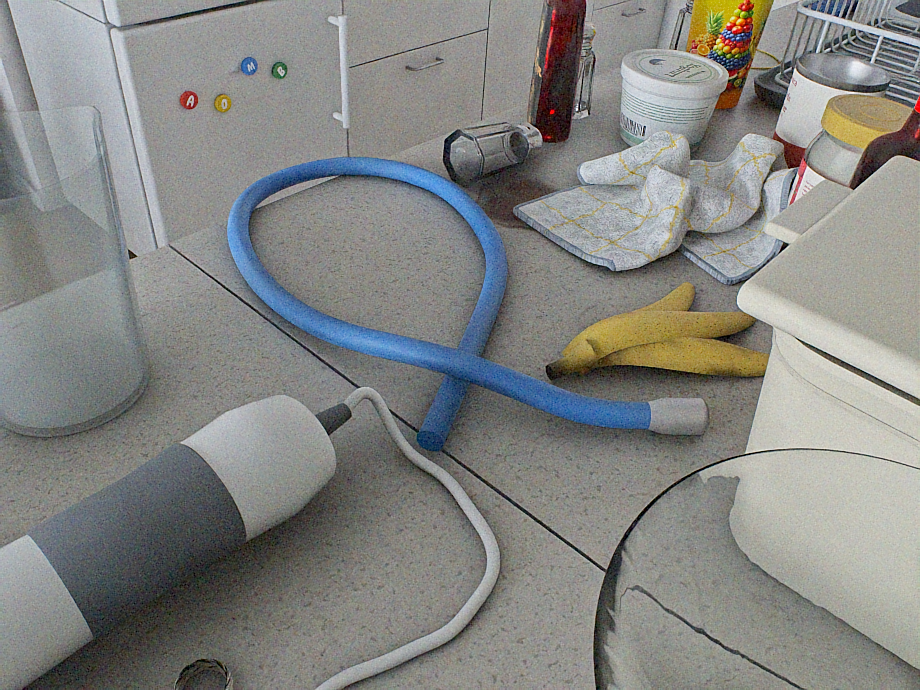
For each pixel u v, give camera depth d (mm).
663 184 553
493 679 305
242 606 323
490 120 736
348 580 337
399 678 303
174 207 1839
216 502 308
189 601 324
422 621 323
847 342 243
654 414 406
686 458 405
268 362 446
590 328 456
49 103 2001
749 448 327
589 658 314
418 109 2385
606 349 444
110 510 294
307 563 342
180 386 426
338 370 444
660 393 444
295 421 340
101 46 1625
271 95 1893
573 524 368
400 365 450
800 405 280
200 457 317
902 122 489
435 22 2259
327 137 2096
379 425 412
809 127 597
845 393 262
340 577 338
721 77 665
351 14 2018
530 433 413
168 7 1592
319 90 1997
